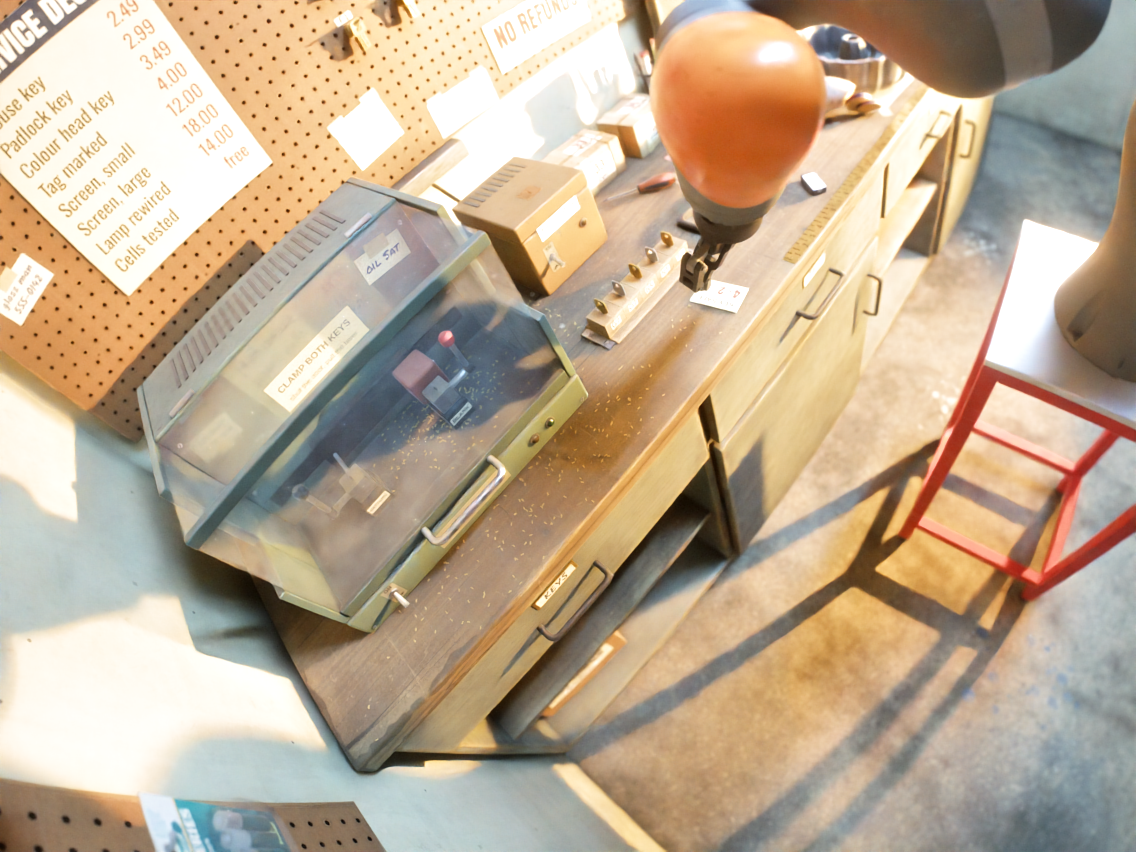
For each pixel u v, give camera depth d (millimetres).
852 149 856
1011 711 982
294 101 697
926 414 1465
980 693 1036
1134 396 567
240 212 723
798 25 355
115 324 655
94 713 338
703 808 1130
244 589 777
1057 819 803
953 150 1283
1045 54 220
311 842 403
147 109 556
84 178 537
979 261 1665
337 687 634
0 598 331
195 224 680
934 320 1615
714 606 1404
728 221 461
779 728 1177
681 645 1377
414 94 823
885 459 1445
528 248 808
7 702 266
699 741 1225
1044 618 1056
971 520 1261
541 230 808
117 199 583
